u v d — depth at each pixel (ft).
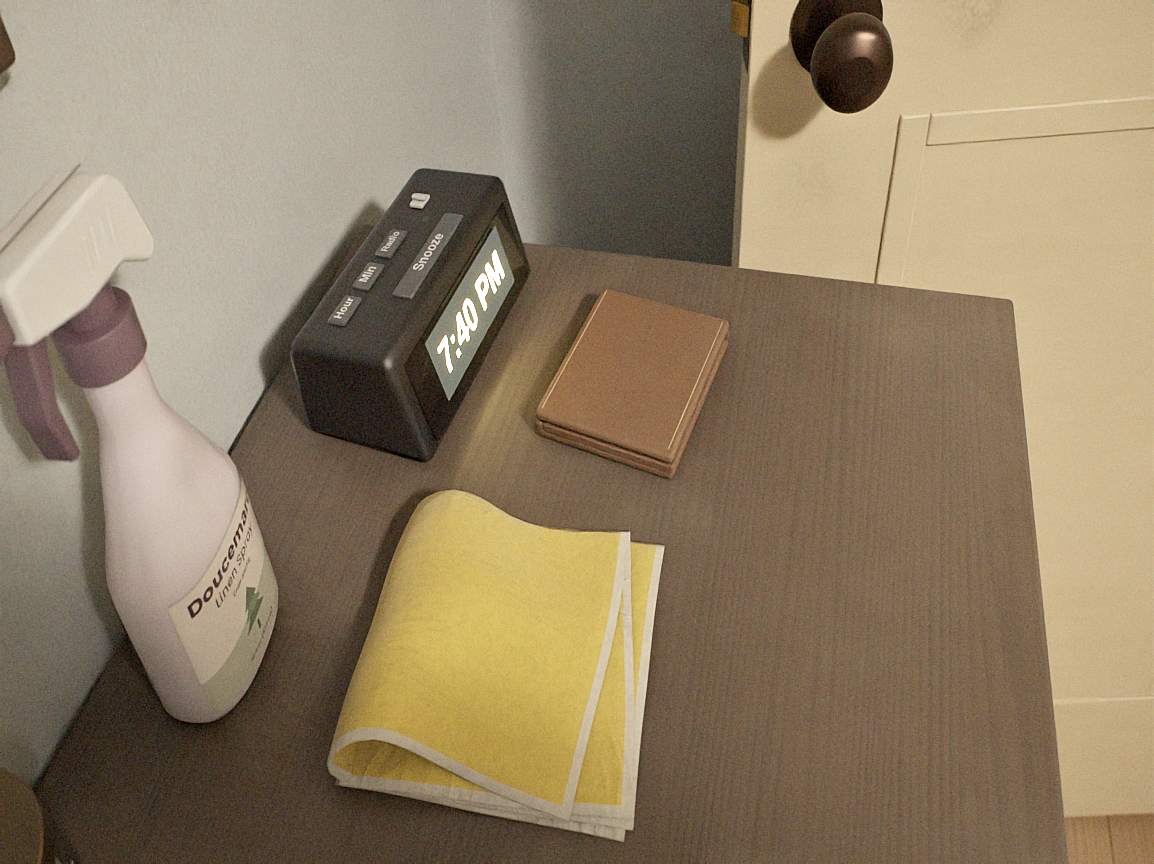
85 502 1.649
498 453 1.933
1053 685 3.630
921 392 1.945
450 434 1.977
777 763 1.476
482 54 3.307
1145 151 2.398
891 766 1.459
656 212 3.594
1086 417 2.886
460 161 3.207
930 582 1.659
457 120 3.144
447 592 1.586
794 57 2.268
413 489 1.890
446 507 1.714
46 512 1.564
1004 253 2.567
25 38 1.427
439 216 2.074
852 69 2.052
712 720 1.530
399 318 1.861
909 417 1.904
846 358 2.024
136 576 1.406
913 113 2.345
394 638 1.546
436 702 1.527
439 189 2.144
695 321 2.047
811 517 1.768
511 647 1.566
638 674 1.578
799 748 1.489
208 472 1.488
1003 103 2.329
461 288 1.988
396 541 1.811
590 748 1.496
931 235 2.537
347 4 2.358
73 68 1.524
